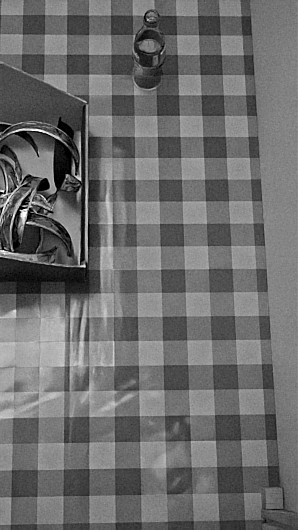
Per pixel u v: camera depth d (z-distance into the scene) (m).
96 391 1.094
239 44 1.246
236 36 1.250
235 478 1.070
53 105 1.116
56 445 1.073
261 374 1.109
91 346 1.110
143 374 1.103
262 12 1.166
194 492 1.063
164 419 1.087
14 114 1.144
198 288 1.138
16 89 1.075
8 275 1.062
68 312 1.122
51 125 1.147
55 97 1.092
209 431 1.085
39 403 1.087
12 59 1.225
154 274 1.141
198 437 1.082
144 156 1.190
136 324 1.121
